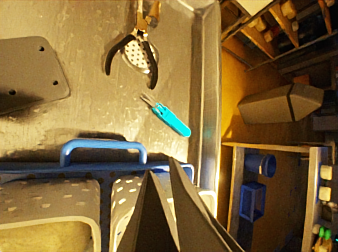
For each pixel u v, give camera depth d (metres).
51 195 0.087
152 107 0.187
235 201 1.325
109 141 0.135
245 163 1.379
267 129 2.233
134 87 0.174
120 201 0.099
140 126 0.178
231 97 1.666
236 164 1.321
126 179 0.143
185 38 0.218
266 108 1.414
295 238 3.123
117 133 0.163
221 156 1.554
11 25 0.109
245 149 1.411
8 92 0.101
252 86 1.965
